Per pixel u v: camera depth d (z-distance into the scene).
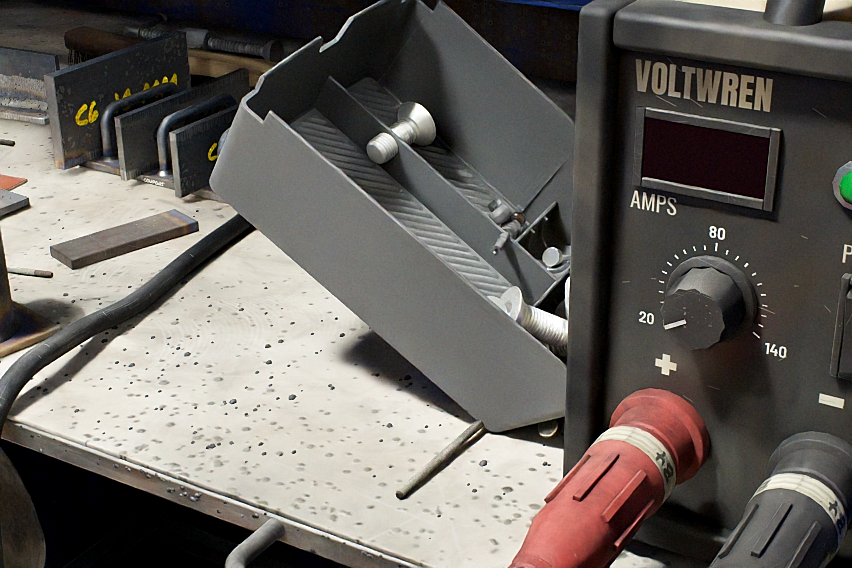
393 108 0.874
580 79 0.572
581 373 0.626
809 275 0.562
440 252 0.815
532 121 0.844
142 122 1.079
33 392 0.799
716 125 0.556
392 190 0.828
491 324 0.708
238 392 0.796
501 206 0.821
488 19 1.579
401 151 0.824
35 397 0.793
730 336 0.587
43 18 1.543
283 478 0.716
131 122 1.069
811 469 0.569
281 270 0.944
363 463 0.728
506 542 0.665
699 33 0.538
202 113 1.134
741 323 0.586
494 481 0.712
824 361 0.573
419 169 0.824
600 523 0.547
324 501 0.697
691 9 0.553
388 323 0.746
